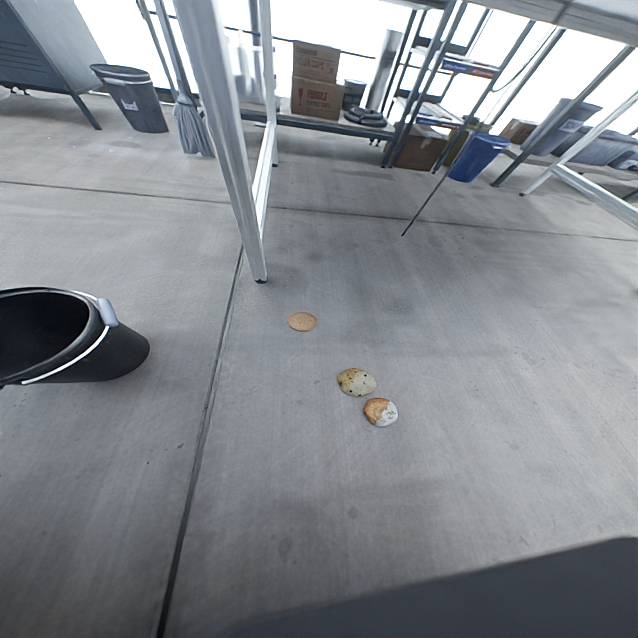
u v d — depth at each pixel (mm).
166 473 397
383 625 101
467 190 1385
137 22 1243
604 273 1016
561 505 451
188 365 515
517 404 570
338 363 569
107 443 411
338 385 535
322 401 508
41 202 780
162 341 541
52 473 377
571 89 1585
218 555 348
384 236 949
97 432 418
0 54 904
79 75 1057
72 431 414
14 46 885
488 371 617
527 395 589
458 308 749
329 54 986
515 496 449
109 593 313
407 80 1511
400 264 849
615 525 443
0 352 377
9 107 1197
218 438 439
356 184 1218
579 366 672
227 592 327
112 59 1375
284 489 406
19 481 366
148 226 782
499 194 1419
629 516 455
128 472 391
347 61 1416
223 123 291
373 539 383
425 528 401
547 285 899
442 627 99
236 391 495
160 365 506
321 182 1173
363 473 437
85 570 322
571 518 440
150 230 771
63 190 836
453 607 107
